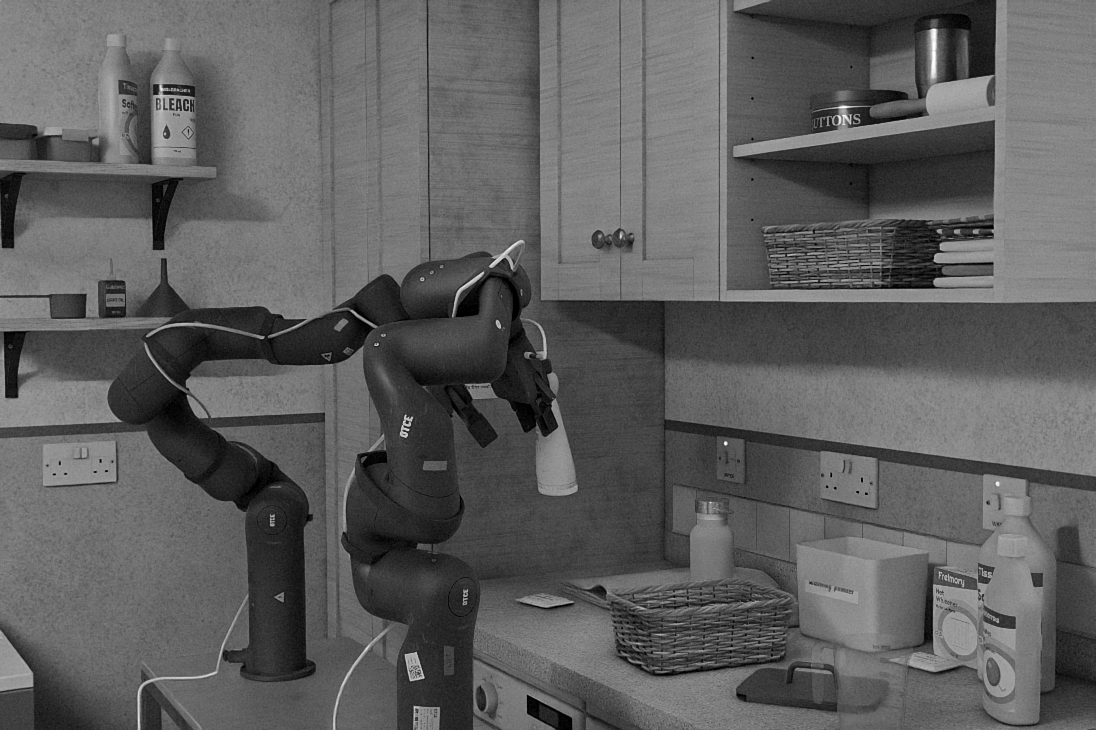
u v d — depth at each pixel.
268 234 3.161
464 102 2.773
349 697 2.294
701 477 2.917
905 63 2.342
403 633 2.889
